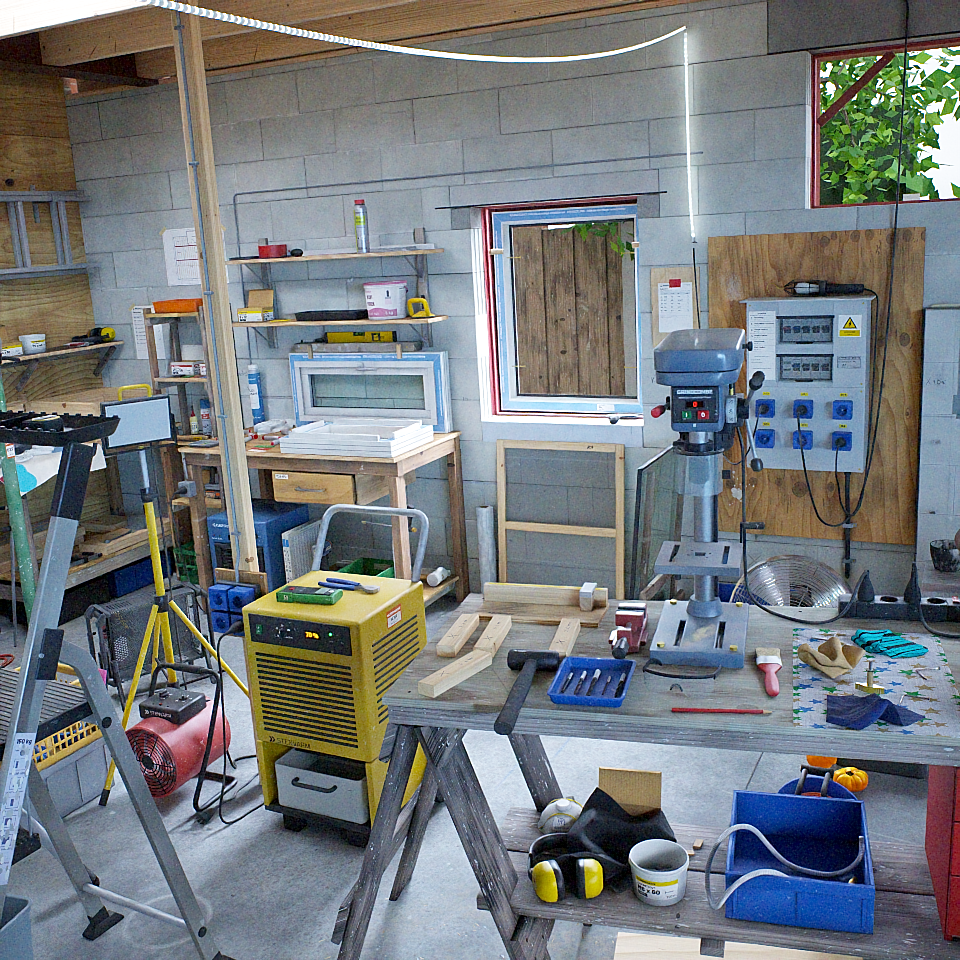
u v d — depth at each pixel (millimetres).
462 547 5157
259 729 3206
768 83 4096
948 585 3750
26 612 4705
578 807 2614
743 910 2204
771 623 2463
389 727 2222
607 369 7472
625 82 4341
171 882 2455
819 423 4149
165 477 5689
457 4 4524
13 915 2560
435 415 5014
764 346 4174
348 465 4666
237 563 3337
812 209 4133
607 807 2578
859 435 4091
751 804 2499
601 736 2079
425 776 2759
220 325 3175
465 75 4644
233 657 4681
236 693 4299
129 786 2325
